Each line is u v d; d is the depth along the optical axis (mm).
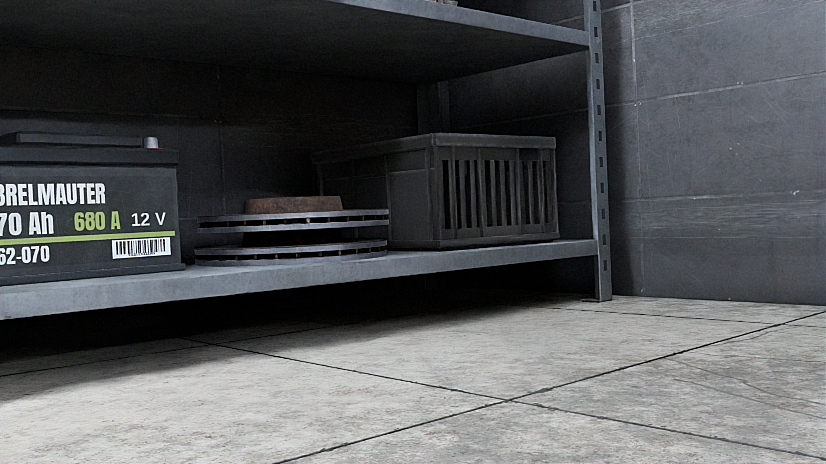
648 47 1596
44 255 1019
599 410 740
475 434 680
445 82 2011
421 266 1266
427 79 1872
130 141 1101
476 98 1948
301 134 1728
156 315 1510
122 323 1467
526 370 940
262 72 1667
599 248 1566
